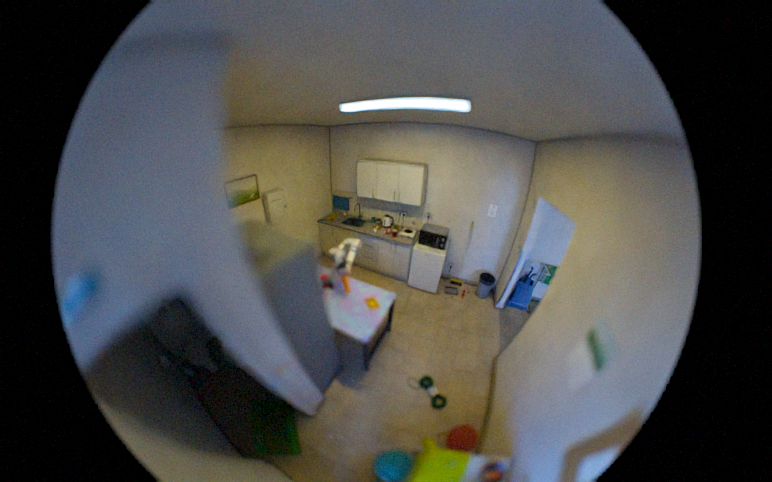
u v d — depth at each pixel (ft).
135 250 0.715
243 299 2.117
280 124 7.798
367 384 5.785
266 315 2.546
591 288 2.121
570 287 2.982
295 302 3.480
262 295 2.679
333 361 5.596
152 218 0.882
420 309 9.418
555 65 0.854
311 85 3.140
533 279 8.700
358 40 1.511
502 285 9.045
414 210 10.964
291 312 3.406
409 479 1.701
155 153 0.750
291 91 3.313
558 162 4.261
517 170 7.328
